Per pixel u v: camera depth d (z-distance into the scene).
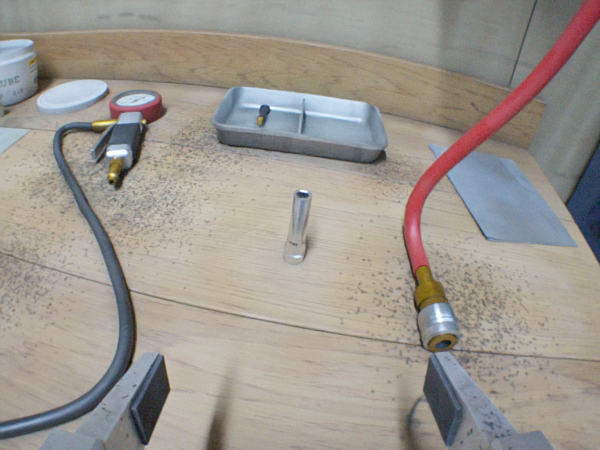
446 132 0.561
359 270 0.315
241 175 0.401
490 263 0.339
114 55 0.568
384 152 0.479
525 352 0.262
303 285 0.296
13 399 0.188
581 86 0.494
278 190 0.388
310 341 0.258
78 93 0.522
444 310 0.255
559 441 0.203
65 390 0.202
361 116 0.532
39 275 0.266
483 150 0.533
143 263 0.293
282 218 0.355
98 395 0.197
